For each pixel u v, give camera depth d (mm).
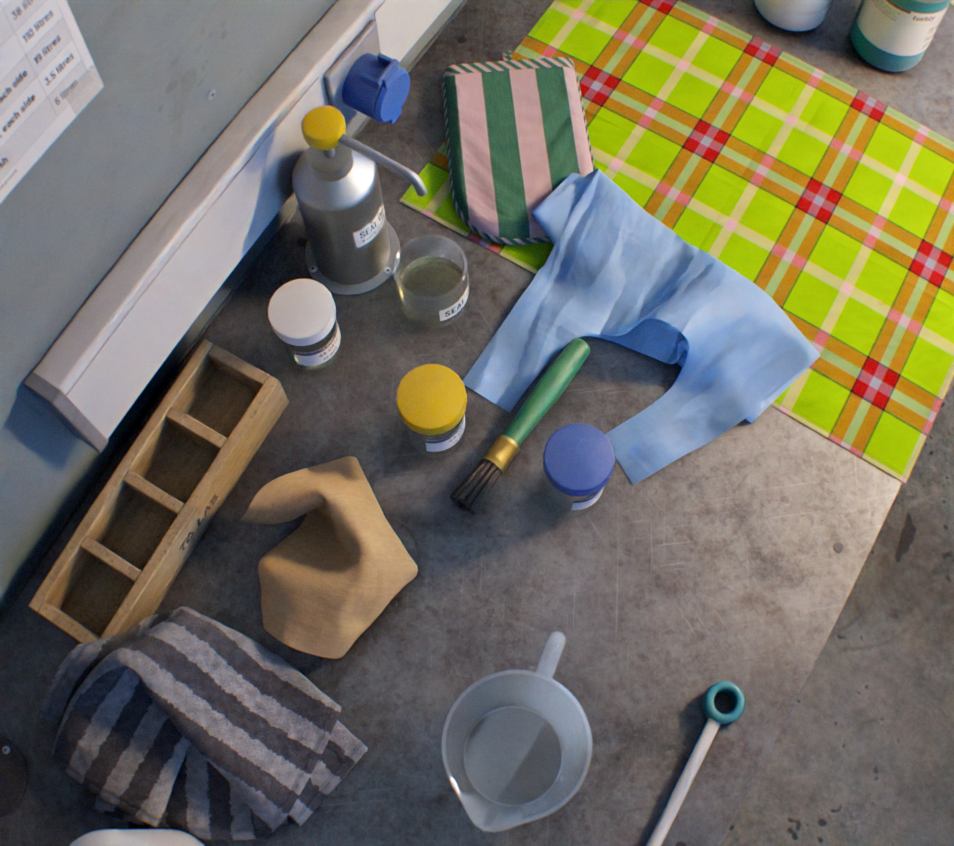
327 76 944
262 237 1085
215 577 986
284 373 1056
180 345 1044
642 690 952
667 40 1197
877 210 1121
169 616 933
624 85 1174
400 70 973
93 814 910
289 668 945
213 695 909
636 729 940
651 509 1009
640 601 980
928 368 1058
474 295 1084
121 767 897
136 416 1034
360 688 953
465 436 1034
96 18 680
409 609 977
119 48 721
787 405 1043
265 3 857
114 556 936
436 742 937
